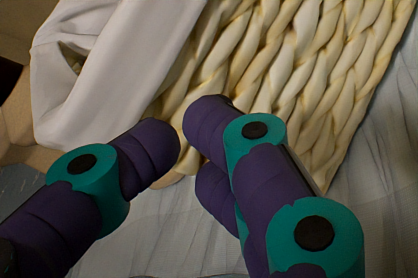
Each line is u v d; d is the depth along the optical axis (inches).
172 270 11.27
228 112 3.83
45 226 3.26
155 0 6.13
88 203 3.57
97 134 6.01
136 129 4.29
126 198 3.96
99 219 3.62
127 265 12.94
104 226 3.78
